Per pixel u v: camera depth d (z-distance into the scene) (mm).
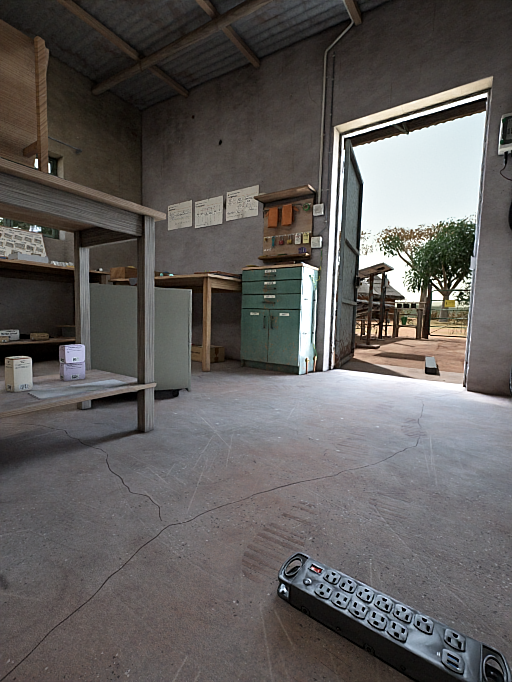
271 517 801
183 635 504
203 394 1977
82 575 613
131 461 1076
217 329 3566
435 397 2067
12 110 955
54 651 477
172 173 3836
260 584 603
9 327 3107
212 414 1593
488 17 2115
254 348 2908
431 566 659
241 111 3236
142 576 614
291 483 964
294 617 540
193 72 3327
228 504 850
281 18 2636
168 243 3937
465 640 469
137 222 1248
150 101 3898
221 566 643
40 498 855
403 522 797
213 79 3417
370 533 752
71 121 3432
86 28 2876
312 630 519
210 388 2139
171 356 1837
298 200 2937
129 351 1740
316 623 531
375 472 1047
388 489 947
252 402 1827
